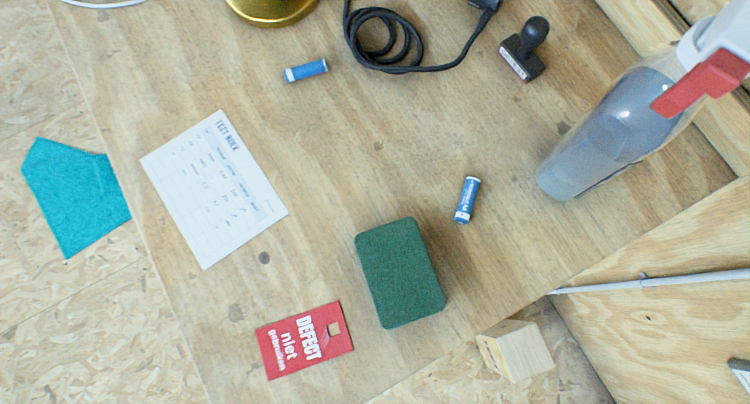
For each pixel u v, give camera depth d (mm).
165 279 460
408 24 516
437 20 533
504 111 500
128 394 1252
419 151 490
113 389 1257
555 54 517
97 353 1283
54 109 1489
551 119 496
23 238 1376
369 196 478
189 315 450
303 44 528
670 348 814
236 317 449
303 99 510
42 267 1351
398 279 423
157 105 512
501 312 444
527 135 492
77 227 1377
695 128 490
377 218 472
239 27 537
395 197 477
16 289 1336
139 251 1357
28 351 1289
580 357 1250
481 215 470
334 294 452
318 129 500
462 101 504
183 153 495
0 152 1453
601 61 513
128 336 1293
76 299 1324
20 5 1600
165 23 541
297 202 478
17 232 1382
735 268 571
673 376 854
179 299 455
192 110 509
